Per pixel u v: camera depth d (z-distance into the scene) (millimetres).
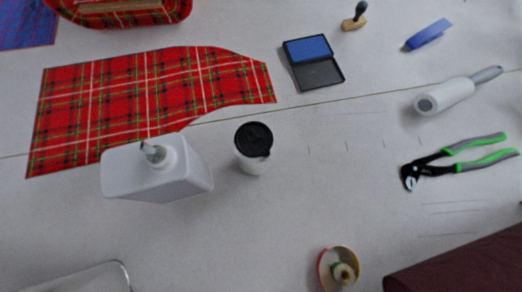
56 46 517
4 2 569
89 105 457
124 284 330
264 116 452
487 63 508
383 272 350
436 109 418
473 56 516
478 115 457
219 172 408
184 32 536
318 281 345
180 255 357
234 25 545
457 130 444
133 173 249
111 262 337
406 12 568
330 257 357
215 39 528
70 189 394
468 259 281
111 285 306
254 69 493
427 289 258
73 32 533
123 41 524
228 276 346
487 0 587
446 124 449
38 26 538
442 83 443
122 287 323
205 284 342
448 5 579
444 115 456
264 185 400
